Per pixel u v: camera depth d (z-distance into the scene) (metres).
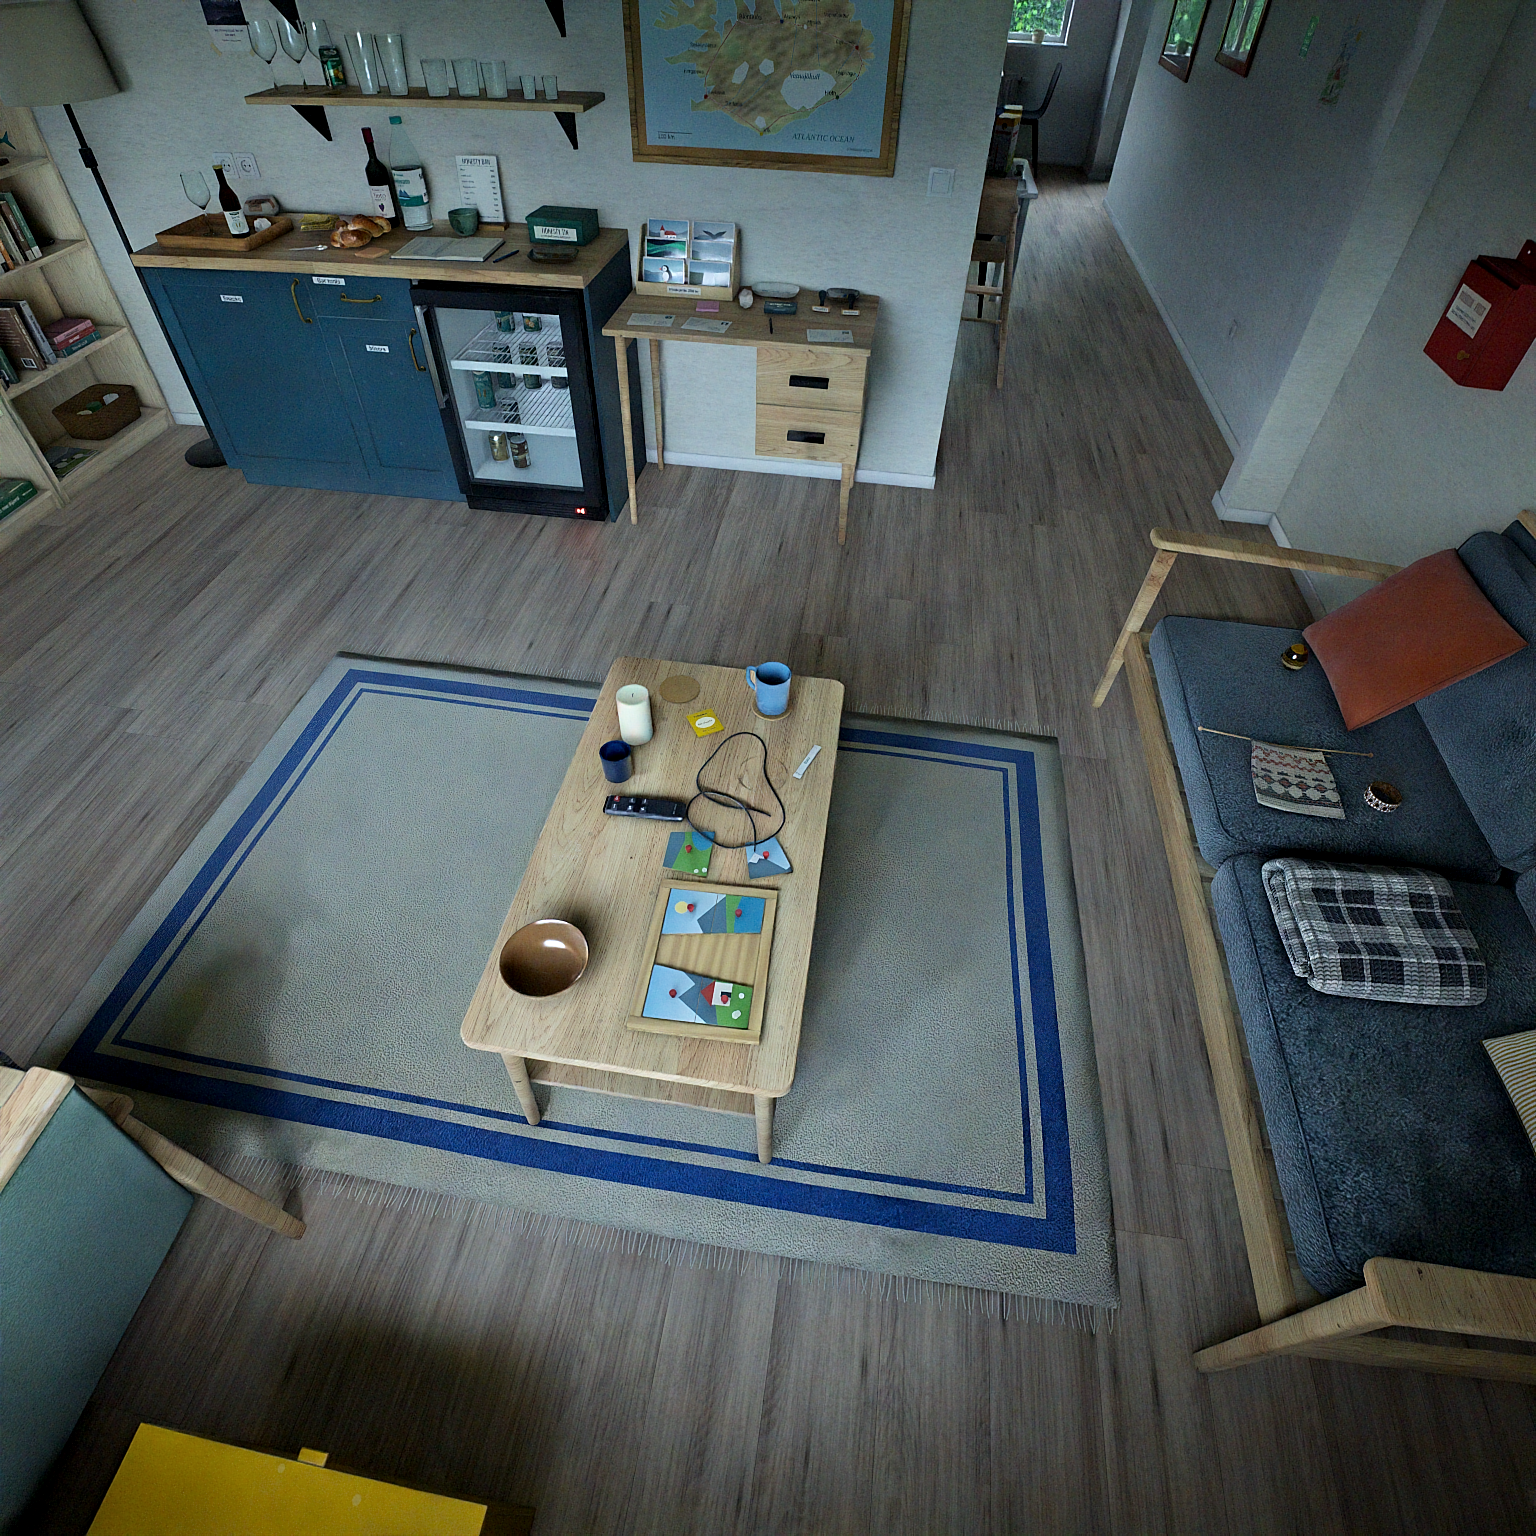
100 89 2.622
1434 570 1.912
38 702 2.521
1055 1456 1.354
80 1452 1.311
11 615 2.812
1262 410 3.143
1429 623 1.864
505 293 2.625
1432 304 2.479
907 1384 1.421
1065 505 3.454
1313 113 3.351
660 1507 1.300
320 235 2.865
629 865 1.616
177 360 3.311
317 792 2.295
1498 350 2.083
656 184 2.853
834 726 1.890
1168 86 5.398
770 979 1.458
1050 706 2.612
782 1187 1.635
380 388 2.989
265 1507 1.032
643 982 1.435
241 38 2.685
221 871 2.107
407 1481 1.246
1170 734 2.123
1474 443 2.243
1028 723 2.557
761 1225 1.587
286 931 1.995
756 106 2.639
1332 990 1.461
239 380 3.040
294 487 3.419
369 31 2.633
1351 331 2.850
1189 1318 1.494
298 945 1.970
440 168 2.904
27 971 1.904
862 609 2.928
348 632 2.780
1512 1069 1.335
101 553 3.075
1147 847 2.240
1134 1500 1.314
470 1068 1.781
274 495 3.374
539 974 1.443
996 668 2.730
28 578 2.961
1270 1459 1.350
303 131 2.871
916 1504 1.309
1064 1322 1.486
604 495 3.177
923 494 3.481
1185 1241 1.583
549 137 2.792
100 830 2.192
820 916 2.064
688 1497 1.309
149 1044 1.791
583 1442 1.355
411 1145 1.668
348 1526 1.024
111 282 3.360
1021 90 7.536
